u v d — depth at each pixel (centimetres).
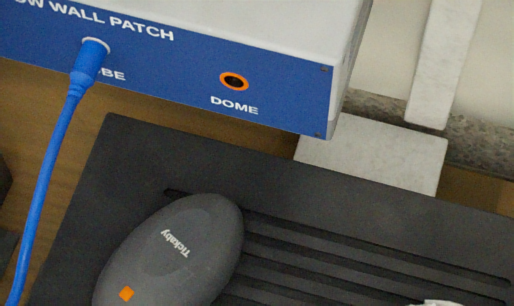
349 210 63.2
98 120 73.9
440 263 62.1
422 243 62.3
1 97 74.7
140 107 74.4
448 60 59.9
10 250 69.4
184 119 73.9
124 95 74.8
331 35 50.1
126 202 63.4
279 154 72.8
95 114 74.1
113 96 74.8
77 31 53.6
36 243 69.8
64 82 75.2
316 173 64.3
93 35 53.5
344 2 51.0
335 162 69.1
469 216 63.1
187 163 64.6
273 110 54.8
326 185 63.9
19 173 72.1
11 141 73.1
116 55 54.5
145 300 57.4
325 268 61.6
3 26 55.3
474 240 62.4
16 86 75.1
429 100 63.9
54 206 71.0
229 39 50.3
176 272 57.7
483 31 59.5
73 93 52.7
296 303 60.6
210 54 51.9
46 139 73.2
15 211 70.8
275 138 73.3
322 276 61.7
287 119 55.1
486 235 62.5
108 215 63.0
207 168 64.4
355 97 72.6
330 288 61.0
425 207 63.3
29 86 75.1
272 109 54.7
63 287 61.0
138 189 63.8
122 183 64.0
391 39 62.6
